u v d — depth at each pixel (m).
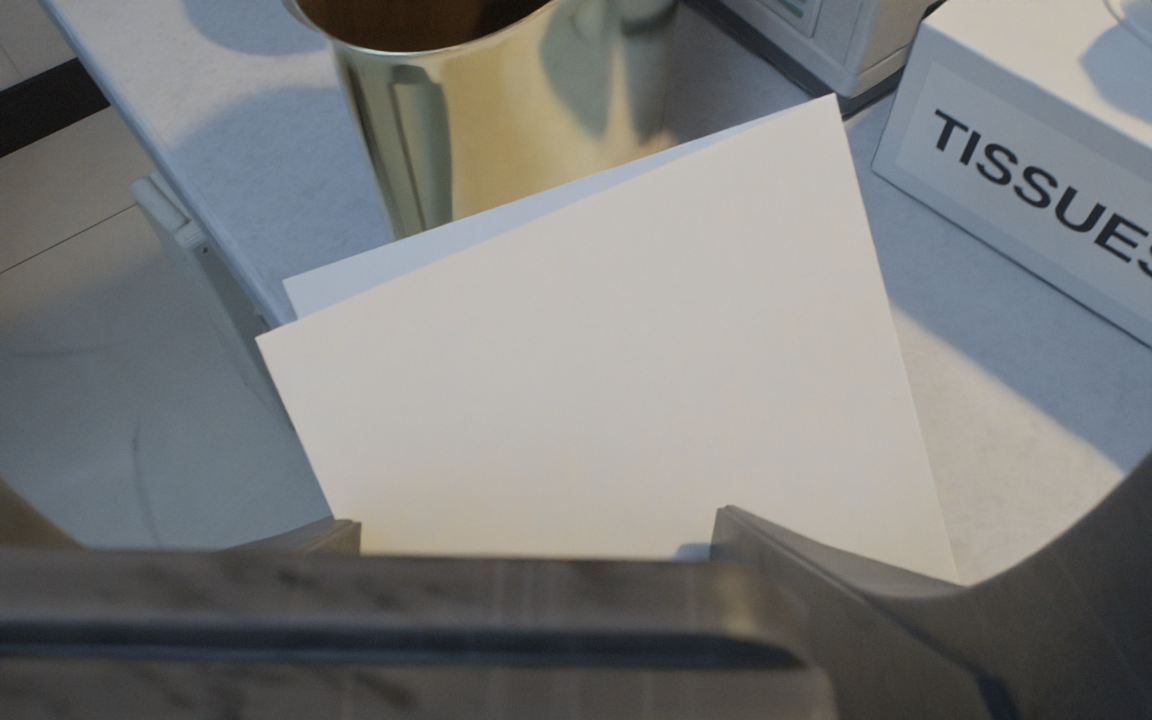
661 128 0.389
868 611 0.086
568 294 0.143
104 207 1.481
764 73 0.425
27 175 1.516
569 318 0.144
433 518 0.135
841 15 0.372
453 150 0.241
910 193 0.385
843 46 0.380
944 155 0.361
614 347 0.148
